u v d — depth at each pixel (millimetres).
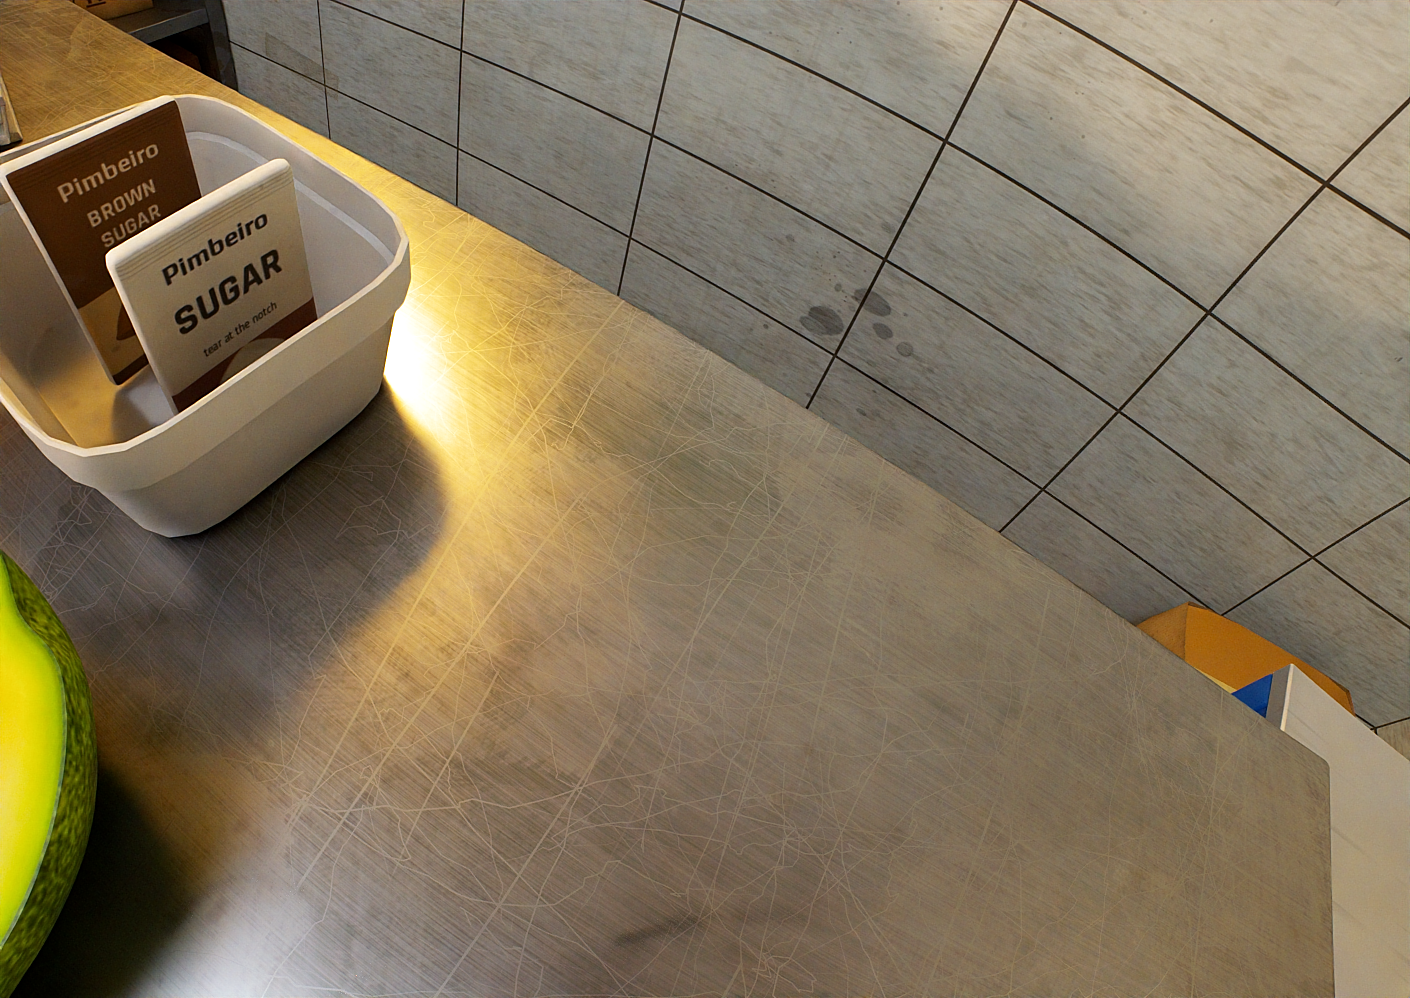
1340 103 428
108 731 119
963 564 187
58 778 82
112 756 116
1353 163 446
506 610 154
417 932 115
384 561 154
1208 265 560
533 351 195
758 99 698
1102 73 510
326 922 112
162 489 121
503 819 130
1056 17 500
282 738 128
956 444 860
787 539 180
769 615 167
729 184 787
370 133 1023
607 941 122
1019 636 179
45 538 135
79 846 87
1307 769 174
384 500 162
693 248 875
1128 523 789
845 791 147
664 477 182
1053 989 129
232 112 163
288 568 147
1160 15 458
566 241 975
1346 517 618
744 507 182
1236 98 464
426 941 115
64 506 140
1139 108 511
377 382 169
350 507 159
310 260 178
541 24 755
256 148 168
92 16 256
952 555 188
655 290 954
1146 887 146
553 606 157
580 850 130
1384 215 454
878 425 908
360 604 147
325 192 161
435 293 200
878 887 137
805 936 129
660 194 844
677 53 704
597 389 193
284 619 141
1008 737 162
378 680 139
